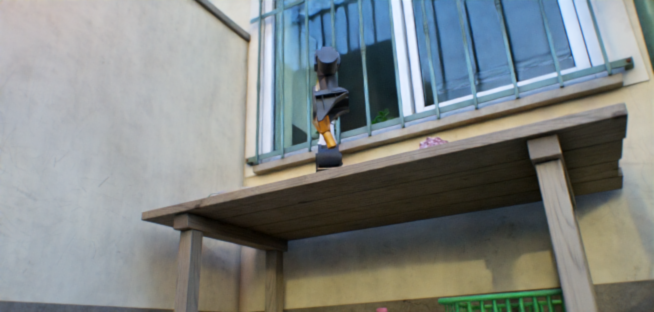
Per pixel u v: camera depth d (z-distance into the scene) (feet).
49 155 4.489
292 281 6.076
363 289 5.561
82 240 4.597
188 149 6.155
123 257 4.957
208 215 4.853
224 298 6.146
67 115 4.743
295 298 5.976
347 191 4.259
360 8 6.730
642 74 4.778
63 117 4.700
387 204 4.715
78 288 4.458
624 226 4.463
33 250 4.173
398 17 6.567
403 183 4.106
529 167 3.834
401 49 6.372
